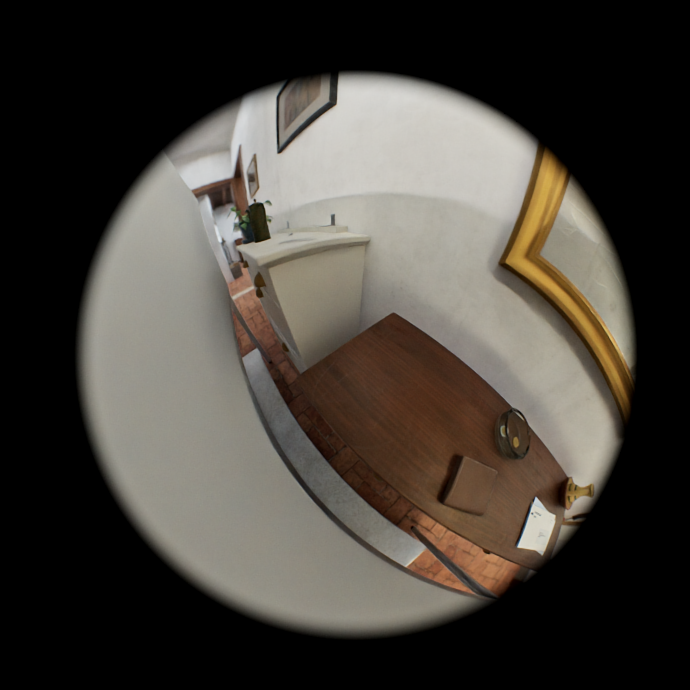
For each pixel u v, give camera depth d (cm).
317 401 23.7
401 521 51.1
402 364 29.3
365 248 34.1
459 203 12.0
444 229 17.5
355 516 42.9
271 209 52.6
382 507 58.7
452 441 19.3
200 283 18.3
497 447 16.9
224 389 14.7
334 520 13.0
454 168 7.4
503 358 21.3
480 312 21.7
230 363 21.7
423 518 50.5
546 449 12.0
